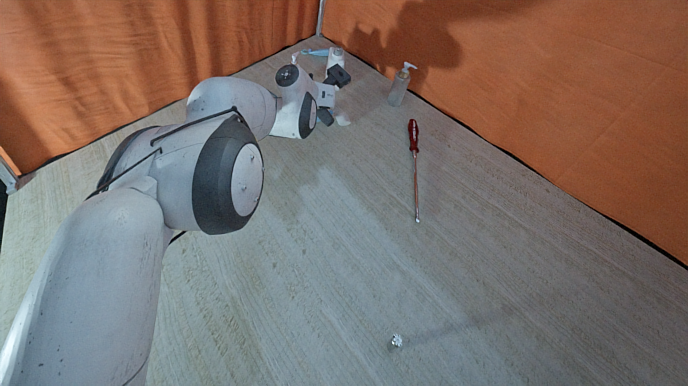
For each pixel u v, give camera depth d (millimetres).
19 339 178
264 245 610
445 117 944
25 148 713
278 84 659
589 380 457
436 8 889
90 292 190
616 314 527
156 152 302
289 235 628
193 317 510
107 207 228
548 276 575
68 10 656
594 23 613
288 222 651
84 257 200
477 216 672
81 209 229
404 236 632
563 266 590
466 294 547
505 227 653
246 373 455
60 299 186
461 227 651
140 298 206
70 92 727
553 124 723
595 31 616
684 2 510
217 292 540
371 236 630
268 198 697
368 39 1169
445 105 952
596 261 599
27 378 166
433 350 481
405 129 896
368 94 1033
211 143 286
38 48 637
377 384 448
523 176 765
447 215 673
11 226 630
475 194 719
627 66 588
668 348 490
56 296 187
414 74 1026
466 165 790
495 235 638
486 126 859
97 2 684
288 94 643
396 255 600
